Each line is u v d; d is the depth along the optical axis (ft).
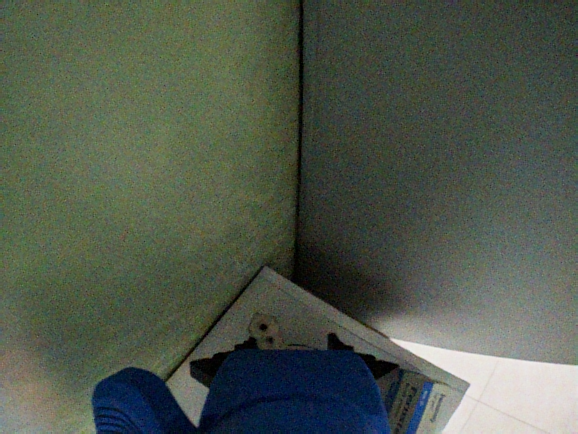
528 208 0.302
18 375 0.203
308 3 0.268
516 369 2.005
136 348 0.469
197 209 0.396
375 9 0.229
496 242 0.412
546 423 1.513
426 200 0.467
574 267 0.293
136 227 0.297
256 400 0.258
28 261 0.180
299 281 2.673
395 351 0.796
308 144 0.565
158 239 0.350
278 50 0.319
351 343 0.831
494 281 0.510
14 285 0.173
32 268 0.187
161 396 0.224
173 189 0.320
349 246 0.942
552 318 0.431
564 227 0.267
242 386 0.344
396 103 0.334
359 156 0.493
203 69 0.241
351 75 0.340
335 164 0.568
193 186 0.354
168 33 0.180
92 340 0.322
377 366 0.507
